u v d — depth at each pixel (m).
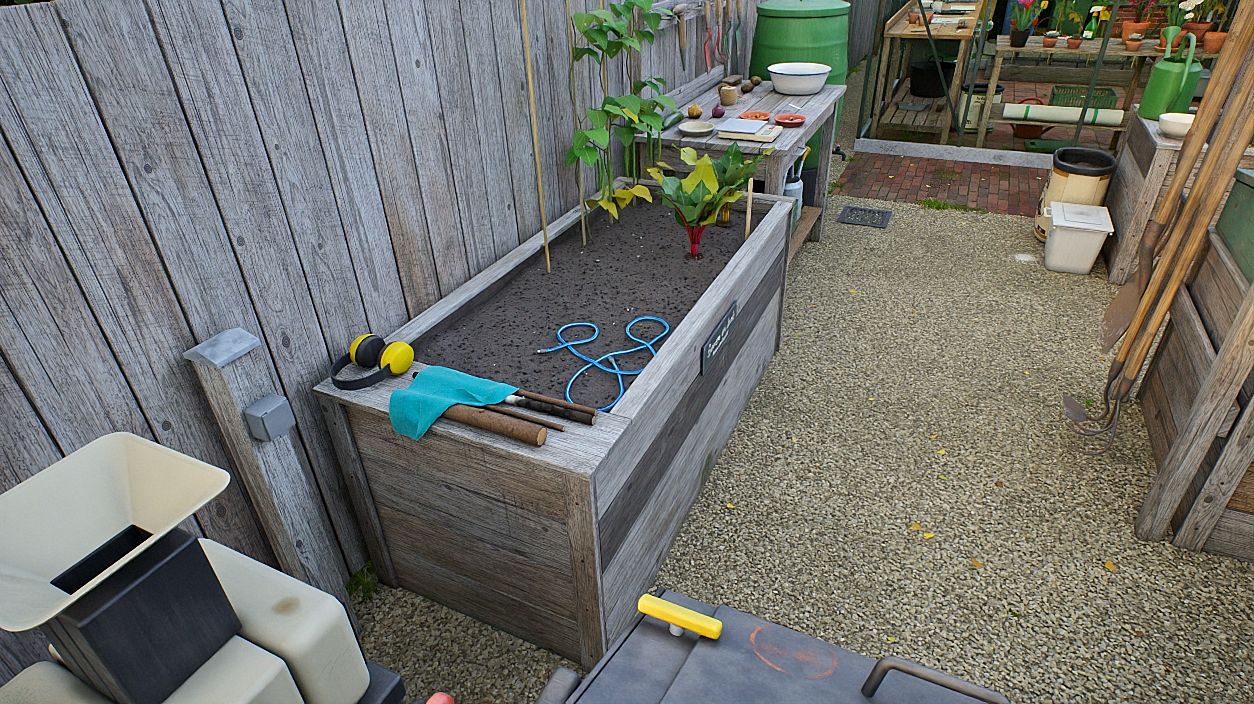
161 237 1.340
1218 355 1.830
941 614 1.926
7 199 1.109
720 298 2.031
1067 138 5.748
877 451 2.503
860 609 1.942
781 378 2.927
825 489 2.357
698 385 2.062
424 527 1.831
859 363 2.998
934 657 1.811
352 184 1.743
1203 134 2.024
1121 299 2.438
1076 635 1.857
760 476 2.418
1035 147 5.464
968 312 3.337
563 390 1.764
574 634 1.764
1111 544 2.115
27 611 0.732
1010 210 4.438
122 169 1.265
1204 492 1.976
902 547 2.127
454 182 2.101
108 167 1.232
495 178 2.280
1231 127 1.870
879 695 0.650
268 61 1.469
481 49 2.086
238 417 1.437
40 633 1.288
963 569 2.049
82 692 0.919
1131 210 3.444
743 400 2.687
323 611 1.017
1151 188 3.265
